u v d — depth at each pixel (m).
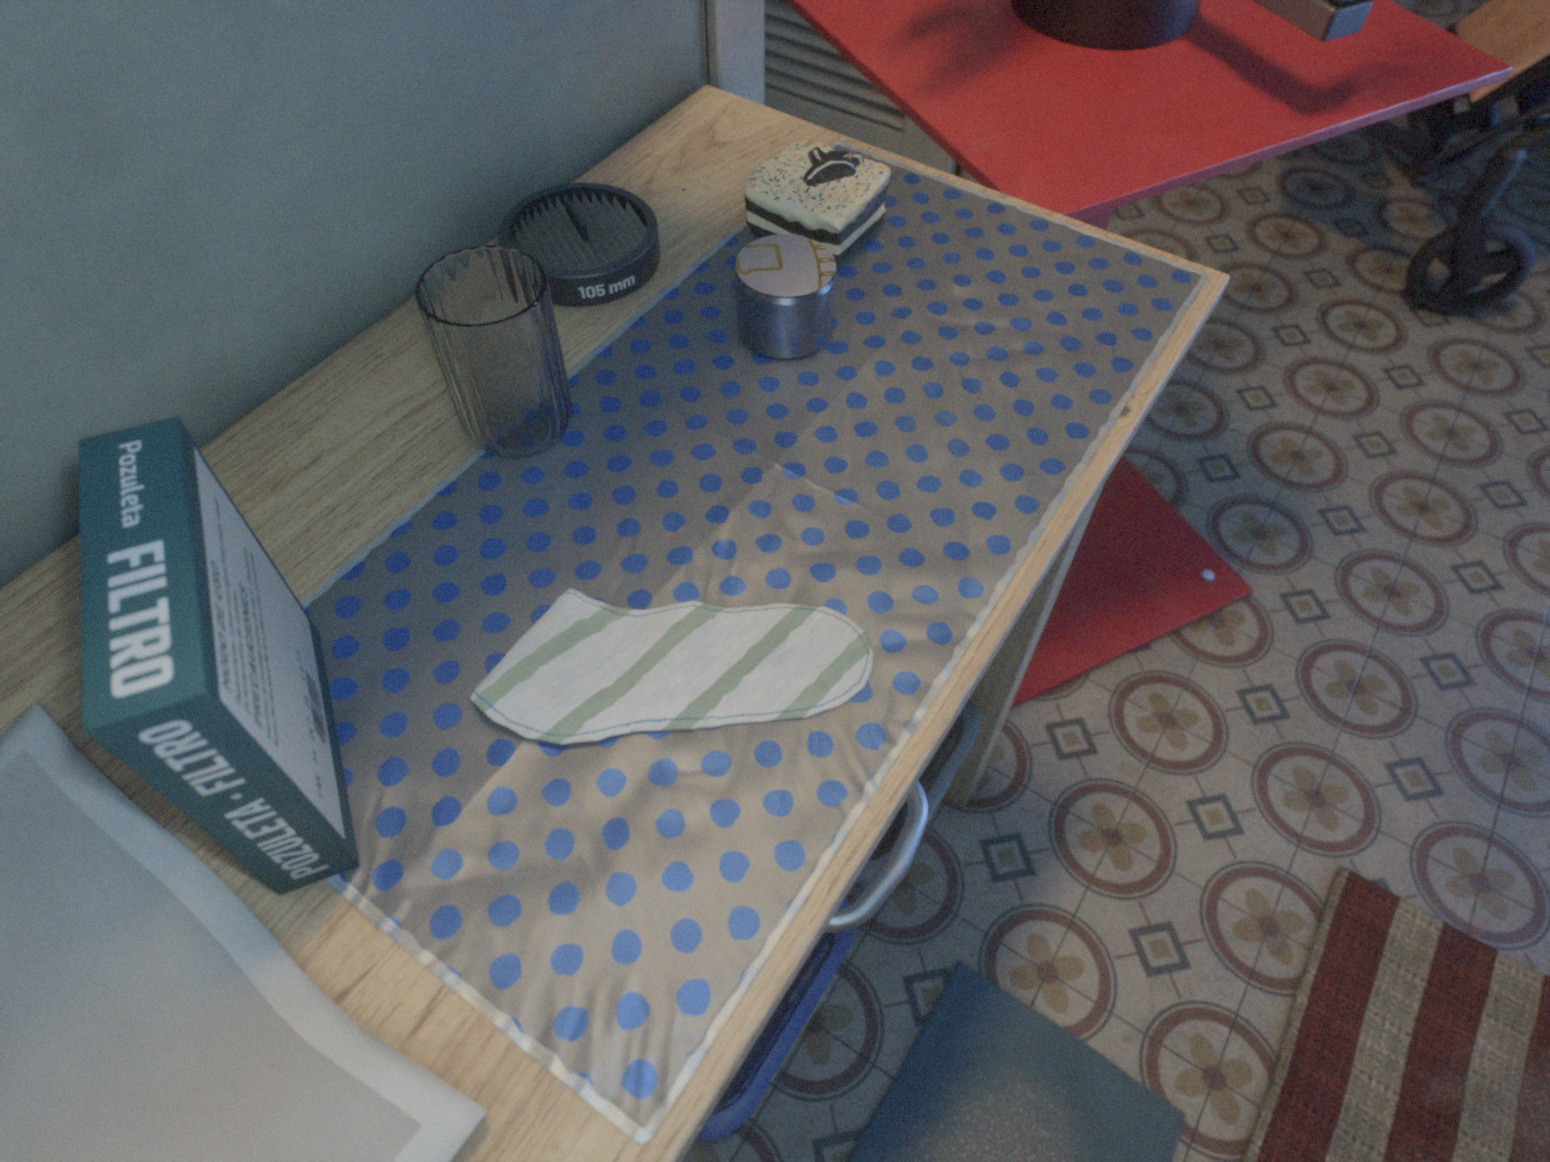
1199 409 1.741
